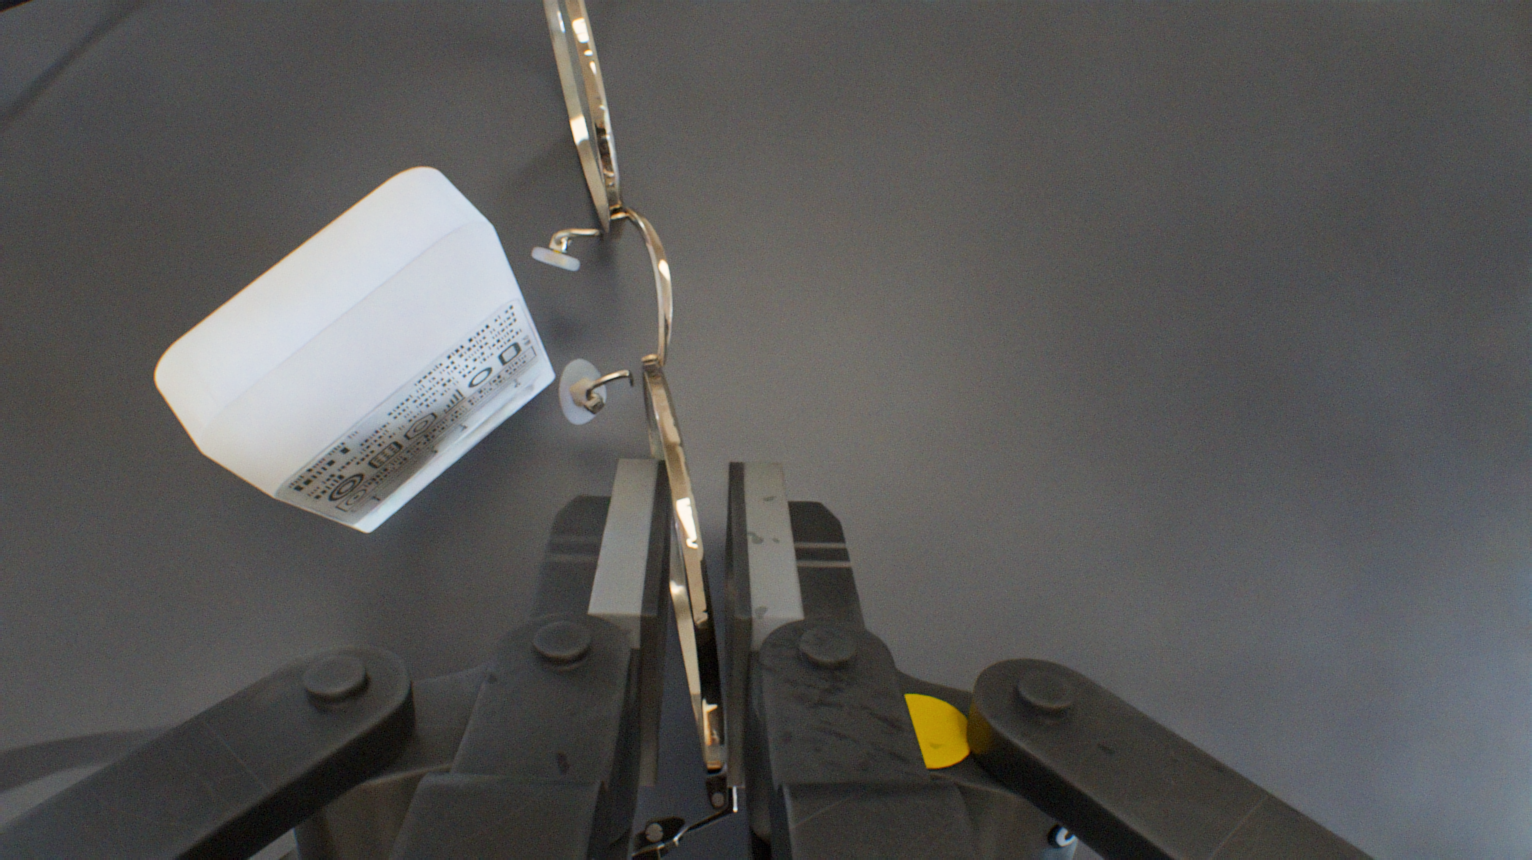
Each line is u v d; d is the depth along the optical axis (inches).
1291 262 6.70
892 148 6.65
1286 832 2.66
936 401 6.22
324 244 4.40
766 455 6.05
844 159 6.60
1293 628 6.05
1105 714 3.13
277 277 4.35
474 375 4.98
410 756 3.07
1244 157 6.88
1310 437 6.38
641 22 6.74
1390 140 7.04
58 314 5.89
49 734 5.29
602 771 2.81
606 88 6.59
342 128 6.36
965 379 6.28
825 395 6.17
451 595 5.68
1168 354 6.44
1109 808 2.74
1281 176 6.87
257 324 4.28
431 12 6.63
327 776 2.81
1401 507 6.31
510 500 5.85
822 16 6.87
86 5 6.44
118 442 5.73
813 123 6.65
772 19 6.83
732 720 3.83
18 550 5.53
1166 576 6.06
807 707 3.12
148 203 6.12
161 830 2.48
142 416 5.78
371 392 4.36
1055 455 6.20
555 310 6.17
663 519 4.29
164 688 5.41
